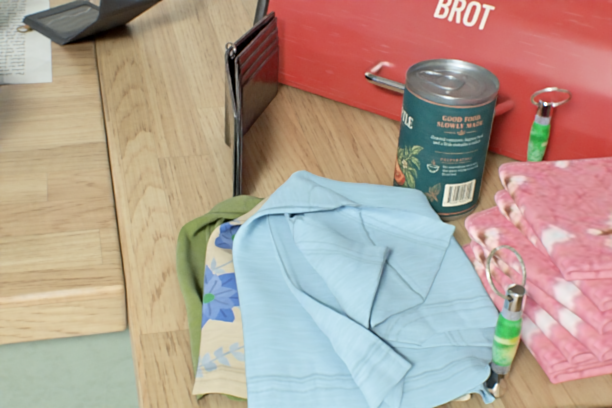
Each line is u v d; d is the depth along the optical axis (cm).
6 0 102.5
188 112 83.7
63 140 78.6
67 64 90.4
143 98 85.5
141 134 80.1
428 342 57.4
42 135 79.1
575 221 58.8
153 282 63.7
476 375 54.8
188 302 60.5
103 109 85.0
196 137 80.1
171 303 61.9
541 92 70.0
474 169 69.7
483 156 69.9
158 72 90.0
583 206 60.4
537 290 58.2
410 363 55.3
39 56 91.4
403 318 58.5
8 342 63.5
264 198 71.2
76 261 65.1
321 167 77.1
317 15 84.4
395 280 60.4
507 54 76.9
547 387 57.2
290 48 86.4
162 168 75.7
